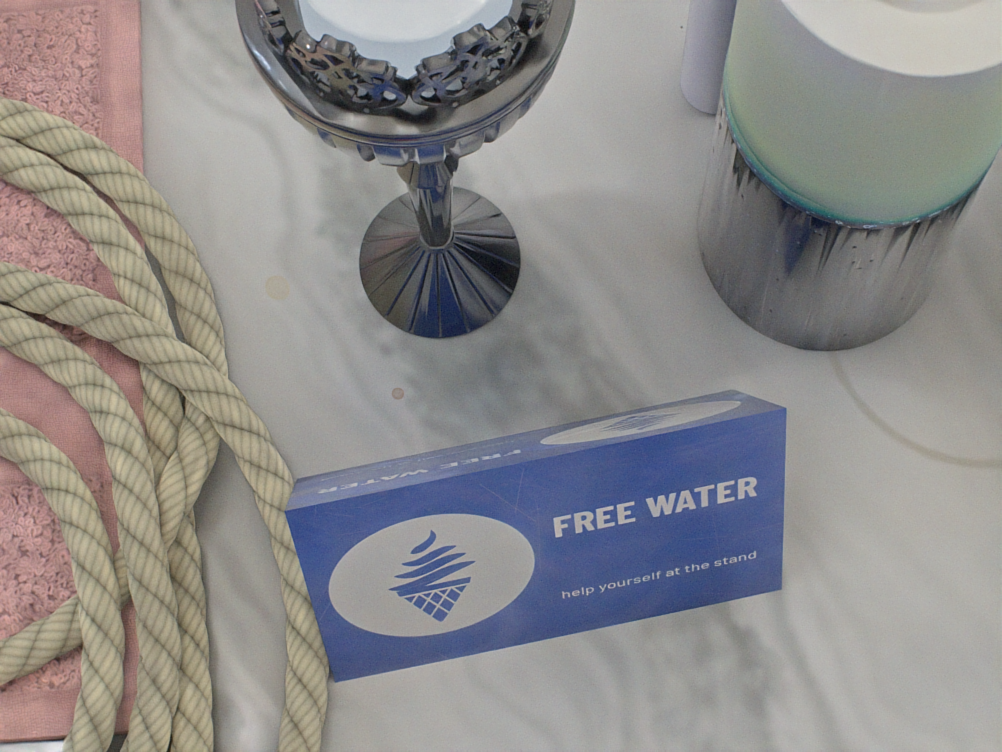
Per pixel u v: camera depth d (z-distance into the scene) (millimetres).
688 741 461
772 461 433
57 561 471
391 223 492
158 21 516
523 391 485
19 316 480
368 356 489
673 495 435
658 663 466
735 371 486
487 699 464
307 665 458
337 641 454
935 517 475
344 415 484
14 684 463
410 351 489
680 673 465
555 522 435
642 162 502
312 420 484
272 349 490
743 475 434
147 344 468
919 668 464
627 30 512
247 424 465
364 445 482
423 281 484
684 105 506
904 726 461
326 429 484
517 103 362
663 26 512
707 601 468
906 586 470
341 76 347
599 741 461
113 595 451
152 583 448
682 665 466
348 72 347
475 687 465
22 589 469
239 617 471
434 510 424
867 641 466
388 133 357
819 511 475
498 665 467
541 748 461
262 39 363
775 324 478
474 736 462
